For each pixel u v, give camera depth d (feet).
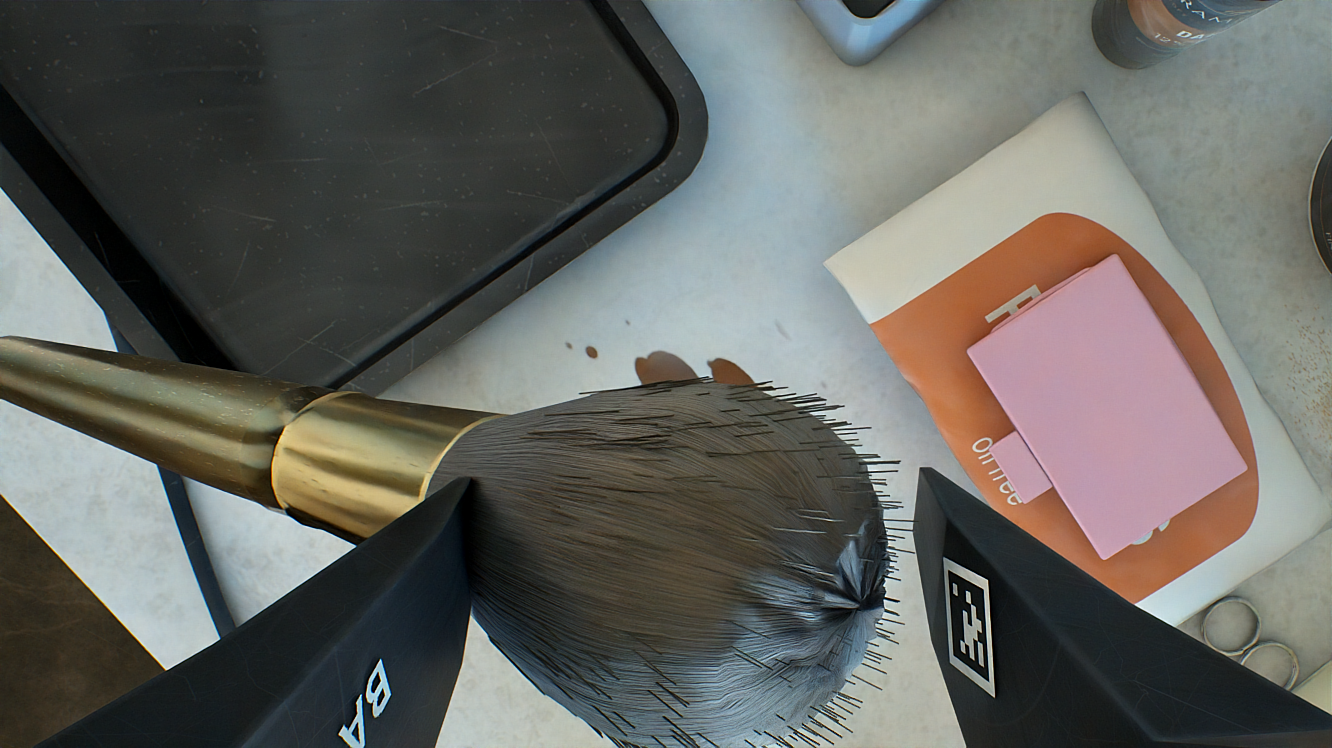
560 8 1.193
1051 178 1.110
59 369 0.560
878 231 1.165
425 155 1.212
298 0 1.178
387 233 1.223
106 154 1.194
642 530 0.332
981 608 0.343
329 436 0.451
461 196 1.221
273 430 0.468
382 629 0.301
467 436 0.420
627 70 1.206
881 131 1.241
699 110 1.148
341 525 0.445
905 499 1.315
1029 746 0.317
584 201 1.225
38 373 0.568
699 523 0.335
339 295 1.232
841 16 1.004
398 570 0.314
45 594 3.745
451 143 1.211
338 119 1.200
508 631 0.362
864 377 1.288
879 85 1.233
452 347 1.257
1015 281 1.120
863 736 1.363
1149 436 1.130
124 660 3.798
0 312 1.224
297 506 0.461
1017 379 1.112
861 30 1.009
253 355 1.238
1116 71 1.244
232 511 1.275
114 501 1.266
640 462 0.345
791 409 0.367
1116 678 0.272
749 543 0.335
